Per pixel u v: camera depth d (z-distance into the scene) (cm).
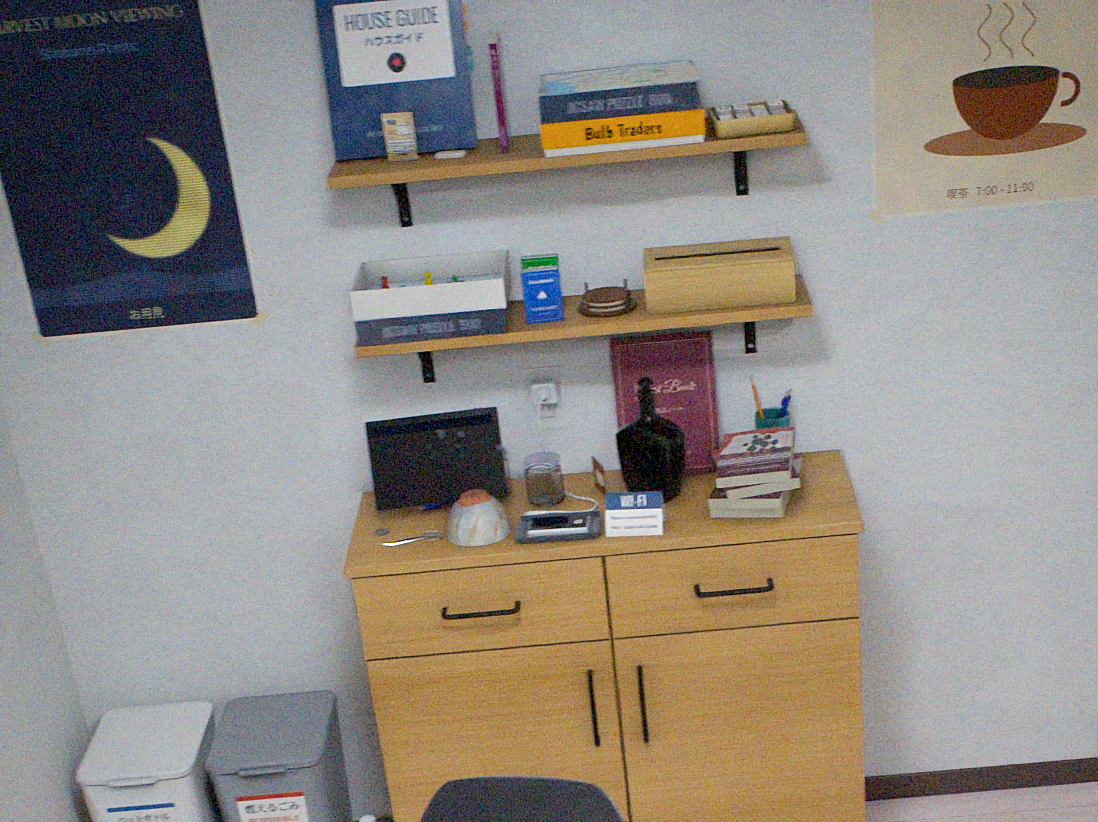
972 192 334.0
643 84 306.2
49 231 334.4
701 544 328.5
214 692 382.3
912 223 336.7
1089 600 375.6
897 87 324.7
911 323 346.1
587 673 340.7
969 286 342.8
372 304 322.8
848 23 319.3
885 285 342.4
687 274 324.0
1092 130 329.0
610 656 339.8
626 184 332.3
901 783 395.5
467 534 331.6
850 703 345.7
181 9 316.0
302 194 332.1
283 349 346.3
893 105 326.2
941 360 349.8
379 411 352.7
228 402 351.2
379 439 340.3
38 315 342.0
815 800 356.2
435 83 315.8
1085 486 363.1
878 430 356.5
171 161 328.6
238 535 364.9
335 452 356.6
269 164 329.3
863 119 327.4
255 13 316.7
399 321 324.1
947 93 325.3
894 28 319.8
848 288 342.5
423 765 350.7
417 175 311.8
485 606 334.2
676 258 335.5
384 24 313.1
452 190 332.2
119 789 358.1
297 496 361.0
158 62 320.3
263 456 356.8
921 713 388.0
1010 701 387.0
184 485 359.4
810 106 326.1
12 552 349.3
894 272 341.2
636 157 311.0
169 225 334.3
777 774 353.1
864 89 324.8
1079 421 356.4
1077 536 368.4
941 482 362.1
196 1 315.4
